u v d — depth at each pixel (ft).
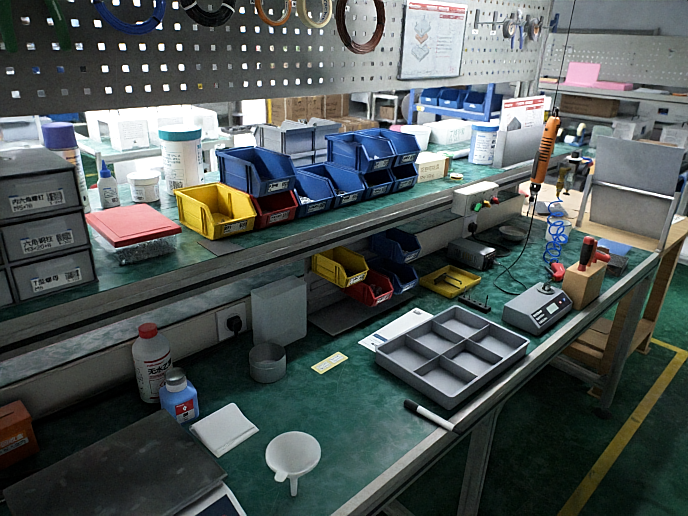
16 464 2.948
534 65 6.551
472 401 3.599
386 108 27.199
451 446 3.432
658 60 11.841
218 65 3.483
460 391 3.486
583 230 7.325
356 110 30.168
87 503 2.356
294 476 2.594
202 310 3.973
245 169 3.389
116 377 3.589
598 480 6.220
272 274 4.602
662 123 17.860
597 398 7.643
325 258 4.141
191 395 3.246
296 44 3.875
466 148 6.325
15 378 3.139
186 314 3.909
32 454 3.014
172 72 3.276
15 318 2.363
